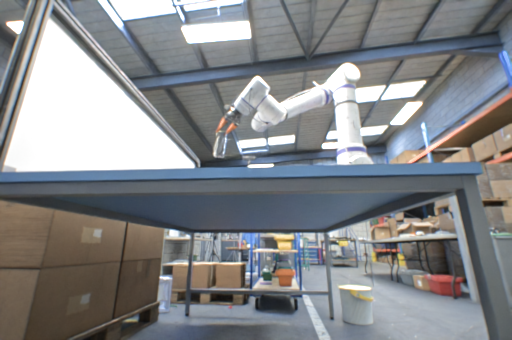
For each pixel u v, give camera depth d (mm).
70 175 677
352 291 2075
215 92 7914
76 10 5180
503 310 521
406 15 5822
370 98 9256
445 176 608
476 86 6974
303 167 632
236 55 6681
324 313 2358
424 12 5777
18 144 831
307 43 6168
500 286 533
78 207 1021
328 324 2018
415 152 8581
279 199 920
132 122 1504
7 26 5422
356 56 6467
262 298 3048
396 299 3018
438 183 605
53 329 1174
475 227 570
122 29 5506
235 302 2663
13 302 1090
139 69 6921
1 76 5514
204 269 2831
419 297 3147
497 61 6290
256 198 903
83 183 678
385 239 4908
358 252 11797
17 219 1205
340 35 6253
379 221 11064
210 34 4705
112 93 1323
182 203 1010
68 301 1260
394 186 611
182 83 6724
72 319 1280
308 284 4239
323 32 6130
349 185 620
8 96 771
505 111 5109
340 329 1895
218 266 2910
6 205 1232
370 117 9959
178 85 6793
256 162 13500
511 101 4762
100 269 1486
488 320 535
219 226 2090
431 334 1792
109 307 1551
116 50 6239
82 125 1111
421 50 6324
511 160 4897
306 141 12436
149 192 656
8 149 761
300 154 13377
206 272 2813
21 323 1061
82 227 1361
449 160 6333
